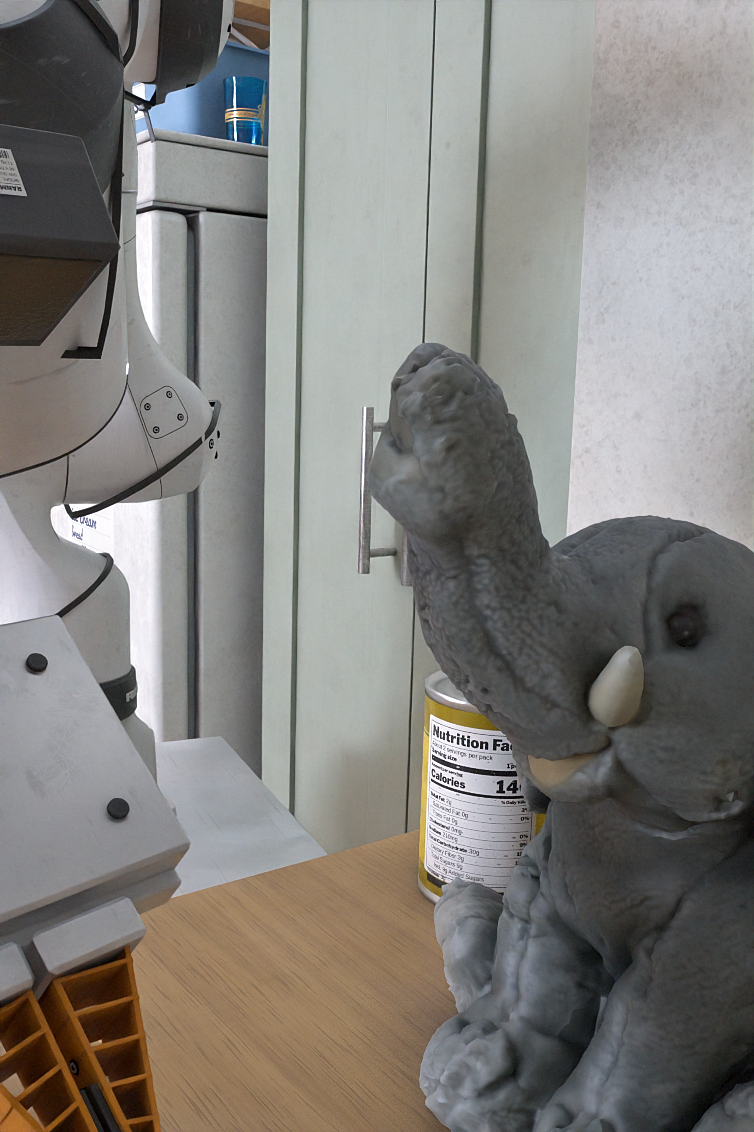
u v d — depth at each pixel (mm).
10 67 280
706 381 569
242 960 482
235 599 1374
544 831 383
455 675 314
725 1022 324
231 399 1327
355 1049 419
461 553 290
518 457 280
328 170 1167
